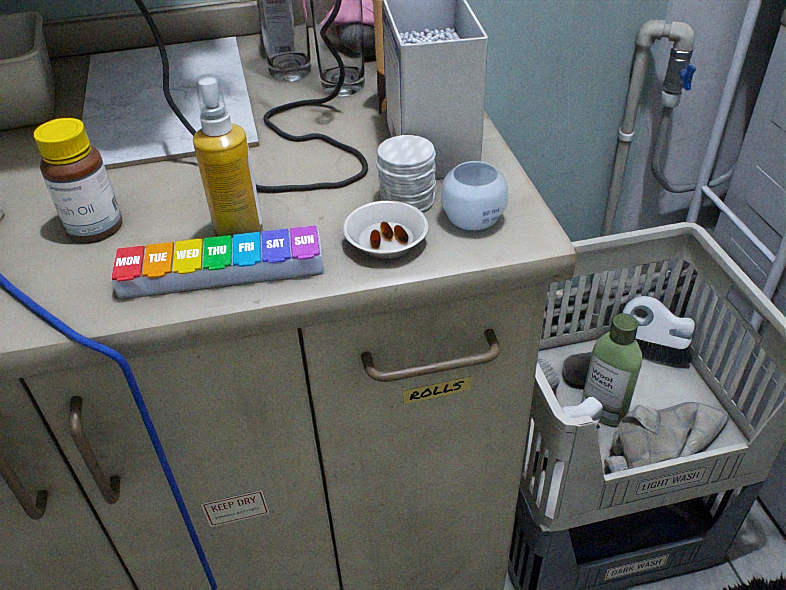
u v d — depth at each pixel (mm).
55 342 623
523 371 813
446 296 684
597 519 1147
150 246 671
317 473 851
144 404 666
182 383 710
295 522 907
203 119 626
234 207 669
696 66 1300
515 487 967
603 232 1474
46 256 706
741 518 1261
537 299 743
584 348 1413
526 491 1174
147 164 822
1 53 944
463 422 850
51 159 662
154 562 895
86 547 845
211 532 881
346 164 809
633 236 1258
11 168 825
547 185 1398
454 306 724
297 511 892
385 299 669
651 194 1473
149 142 844
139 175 806
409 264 680
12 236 731
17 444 714
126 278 639
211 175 646
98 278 679
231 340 687
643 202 1482
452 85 712
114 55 1022
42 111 886
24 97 865
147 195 777
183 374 702
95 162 681
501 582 1138
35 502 775
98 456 750
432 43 681
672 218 1529
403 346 745
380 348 739
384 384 776
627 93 1304
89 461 695
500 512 1000
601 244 1252
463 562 1069
